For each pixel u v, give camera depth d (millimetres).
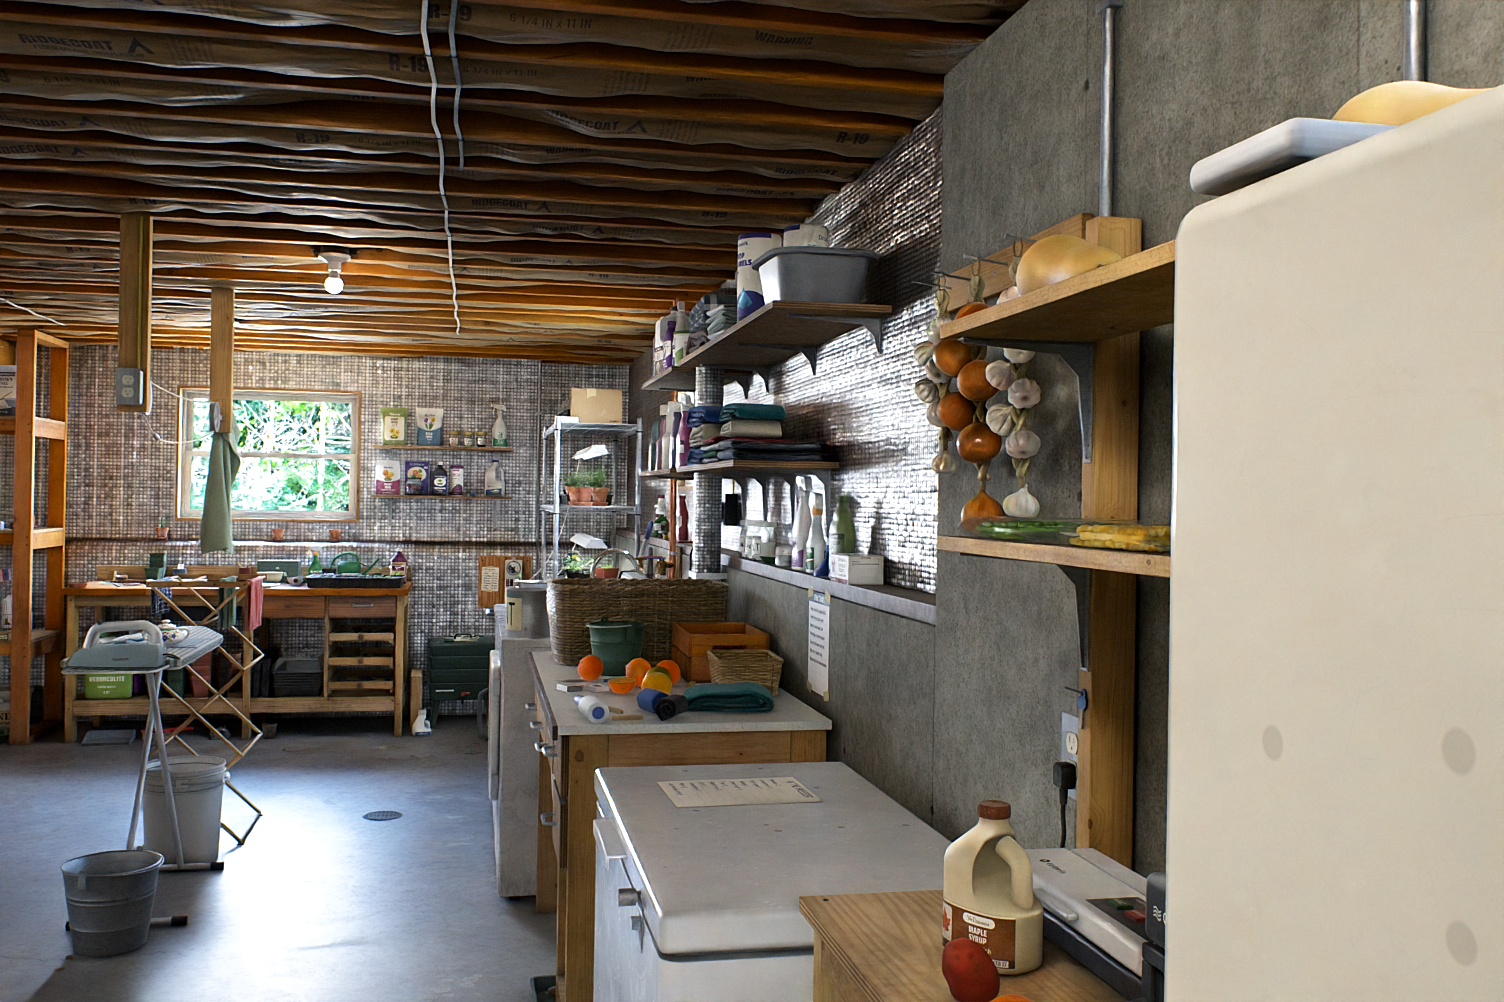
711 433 4198
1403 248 326
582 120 3012
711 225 4096
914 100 2851
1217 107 1582
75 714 7192
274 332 7123
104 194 3839
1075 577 1743
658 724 3065
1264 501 381
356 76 2704
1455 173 309
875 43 2521
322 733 7600
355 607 7490
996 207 2255
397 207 4000
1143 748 1730
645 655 4111
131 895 3949
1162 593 1689
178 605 7301
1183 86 1660
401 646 7541
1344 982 343
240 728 7716
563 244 4707
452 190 3736
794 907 1803
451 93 2843
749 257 3675
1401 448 325
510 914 4380
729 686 3342
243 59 2582
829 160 3331
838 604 3187
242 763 6729
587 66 2625
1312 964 356
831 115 3017
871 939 1525
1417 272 321
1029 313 1481
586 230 4248
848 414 3541
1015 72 2184
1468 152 305
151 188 3857
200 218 4172
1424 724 316
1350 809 342
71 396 7954
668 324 5081
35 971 3794
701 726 3086
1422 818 316
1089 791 1730
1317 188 360
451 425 8408
